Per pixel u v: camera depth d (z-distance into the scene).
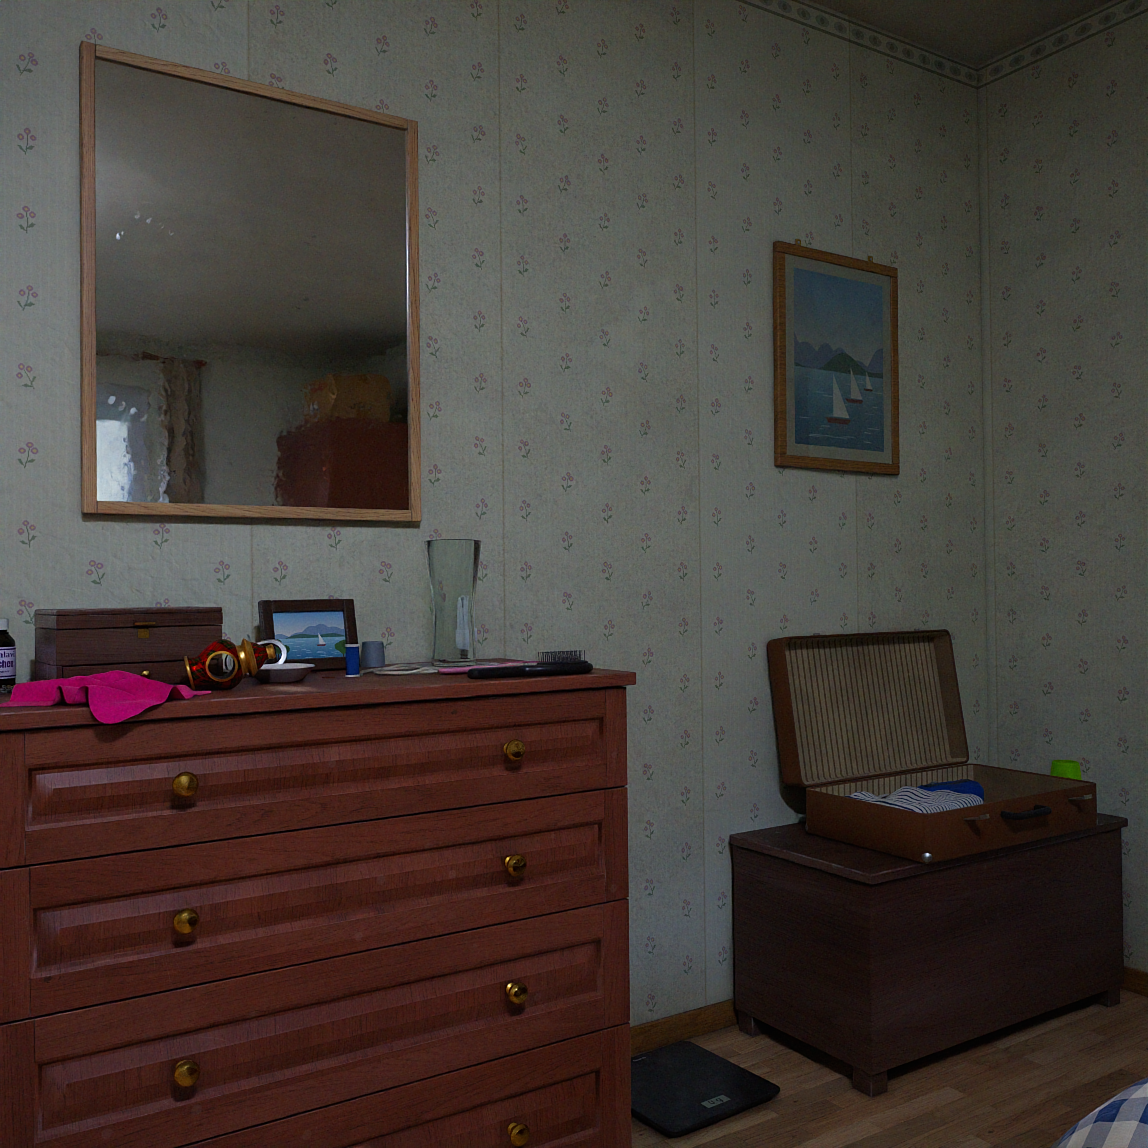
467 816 1.685
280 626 1.922
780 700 2.607
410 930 1.630
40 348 1.801
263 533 1.996
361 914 1.591
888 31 2.937
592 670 1.895
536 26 2.334
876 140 2.903
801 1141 2.027
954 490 3.048
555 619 2.332
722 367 2.598
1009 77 3.049
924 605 2.971
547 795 1.764
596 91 2.416
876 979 2.196
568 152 2.373
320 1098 1.551
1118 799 2.782
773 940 2.427
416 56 2.180
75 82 1.838
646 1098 2.152
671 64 2.532
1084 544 2.860
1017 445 3.029
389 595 2.127
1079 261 2.871
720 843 2.567
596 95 2.416
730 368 2.612
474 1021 1.693
